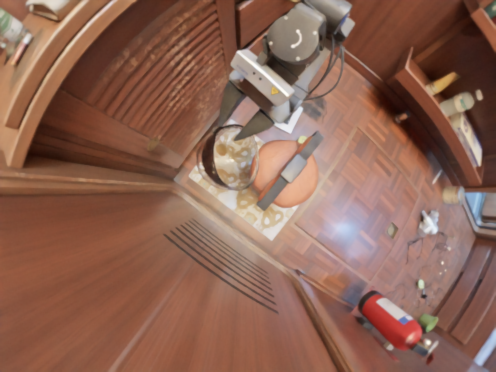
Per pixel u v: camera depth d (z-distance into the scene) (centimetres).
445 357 25.3
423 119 61.7
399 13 31.6
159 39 20.5
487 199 63.3
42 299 6.0
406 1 25.4
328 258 68.9
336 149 70.5
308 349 21.2
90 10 8.0
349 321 43.7
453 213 68.7
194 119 49.5
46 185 13.5
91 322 8.1
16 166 9.6
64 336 5.4
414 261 68.2
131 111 26.7
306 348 21.3
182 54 27.1
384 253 68.7
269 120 28.9
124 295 13.0
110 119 23.1
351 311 54.1
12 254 5.9
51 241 10.5
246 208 69.8
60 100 13.3
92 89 17.3
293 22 15.0
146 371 7.5
